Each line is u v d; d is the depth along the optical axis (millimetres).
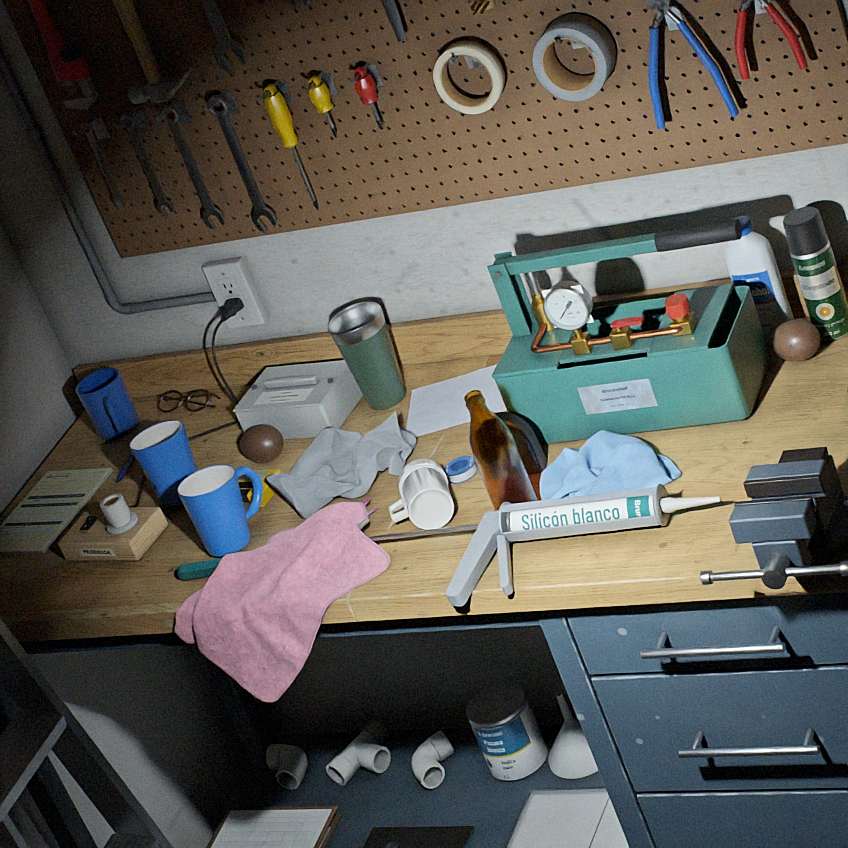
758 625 3002
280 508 3486
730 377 3178
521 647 4027
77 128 3699
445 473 3365
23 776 3386
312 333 3789
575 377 3263
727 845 3256
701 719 3135
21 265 3936
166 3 3498
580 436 3320
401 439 3433
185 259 3796
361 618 3217
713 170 3339
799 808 3164
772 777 3149
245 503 3538
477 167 3464
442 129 3448
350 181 3564
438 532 3212
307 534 3334
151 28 3534
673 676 3109
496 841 3848
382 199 3562
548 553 3120
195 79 3559
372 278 3678
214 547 3406
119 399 3854
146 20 3529
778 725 3090
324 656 4220
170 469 3561
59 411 3993
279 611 3263
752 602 2984
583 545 3106
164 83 3530
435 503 3249
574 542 3120
